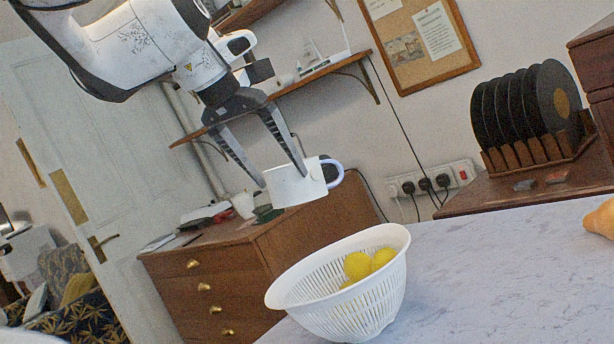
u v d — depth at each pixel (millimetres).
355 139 2484
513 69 1880
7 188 6293
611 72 1131
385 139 2370
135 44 679
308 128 2656
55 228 5739
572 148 1457
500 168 1606
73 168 2937
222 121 885
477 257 1026
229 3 2324
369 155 2467
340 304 839
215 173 3334
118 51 679
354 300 900
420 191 2313
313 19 2368
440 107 2128
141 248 3073
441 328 838
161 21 676
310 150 2708
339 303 838
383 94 2282
